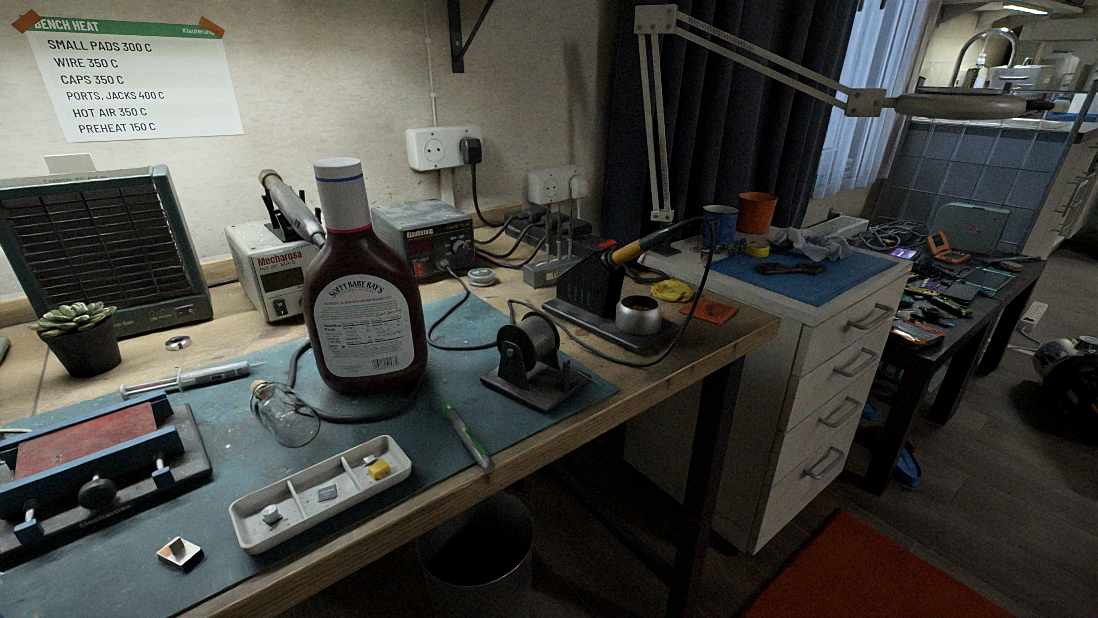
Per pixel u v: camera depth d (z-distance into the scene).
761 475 1.067
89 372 0.567
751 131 1.429
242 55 0.756
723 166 1.445
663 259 1.128
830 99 0.938
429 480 0.425
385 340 0.506
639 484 1.456
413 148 0.933
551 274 0.795
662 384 0.564
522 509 1.047
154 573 0.349
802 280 1.014
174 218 0.627
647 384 0.554
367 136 0.906
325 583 0.371
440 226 0.792
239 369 0.561
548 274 0.792
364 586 1.175
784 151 1.619
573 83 1.137
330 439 0.472
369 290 0.480
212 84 0.745
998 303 1.495
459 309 0.718
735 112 1.378
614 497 1.413
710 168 1.351
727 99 1.276
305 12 0.785
